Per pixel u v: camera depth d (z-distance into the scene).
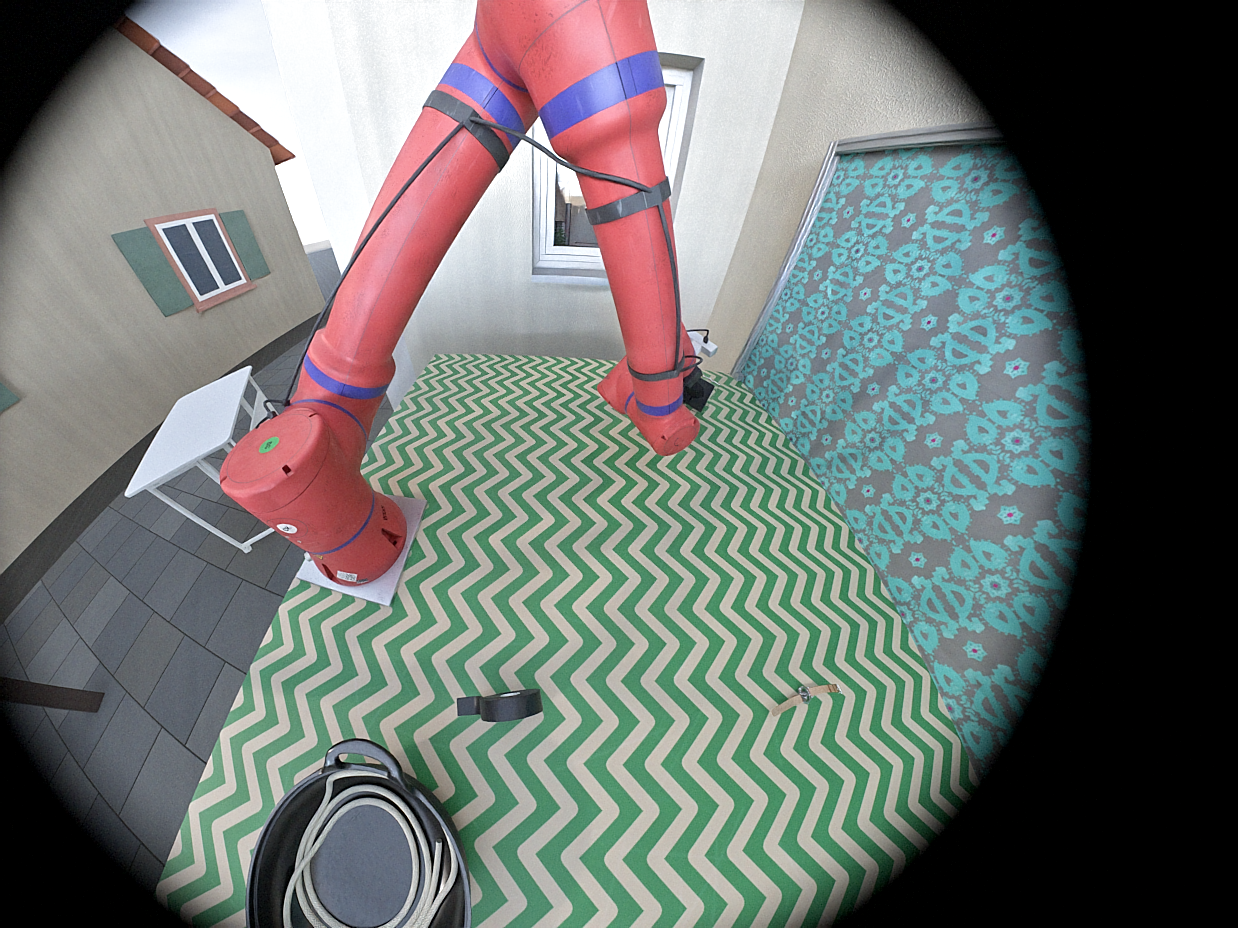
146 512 1.404
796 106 0.449
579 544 0.483
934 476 0.270
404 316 0.361
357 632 0.371
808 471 0.562
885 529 0.351
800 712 0.240
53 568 0.951
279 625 0.365
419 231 0.270
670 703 0.287
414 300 0.352
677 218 0.887
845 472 0.461
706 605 0.380
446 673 0.335
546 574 0.445
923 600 0.254
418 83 0.639
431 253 0.302
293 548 1.296
